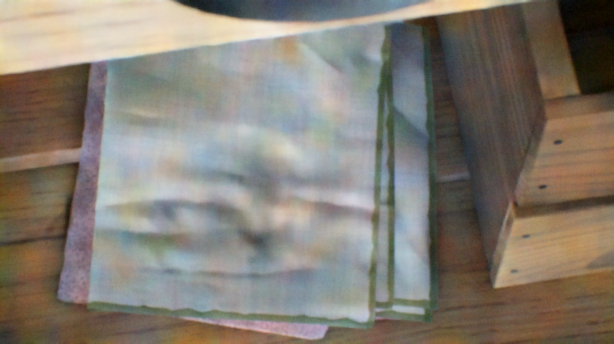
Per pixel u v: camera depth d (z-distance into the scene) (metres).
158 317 0.883
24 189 0.908
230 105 0.899
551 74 0.713
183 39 0.423
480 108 0.850
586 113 0.707
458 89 0.907
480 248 0.898
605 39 0.889
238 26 0.421
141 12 0.407
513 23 0.743
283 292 0.867
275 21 0.365
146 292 0.867
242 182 0.889
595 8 0.939
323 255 0.875
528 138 0.746
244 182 0.889
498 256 0.859
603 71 0.882
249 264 0.873
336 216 0.883
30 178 0.911
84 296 0.870
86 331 0.879
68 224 0.901
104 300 0.862
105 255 0.869
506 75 0.774
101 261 0.868
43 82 0.914
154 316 0.883
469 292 0.889
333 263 0.873
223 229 0.880
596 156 0.748
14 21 0.402
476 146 0.877
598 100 0.709
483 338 0.880
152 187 0.882
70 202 0.906
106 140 0.879
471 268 0.894
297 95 0.908
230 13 0.364
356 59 0.911
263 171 0.892
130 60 0.890
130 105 0.883
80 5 0.400
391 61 0.914
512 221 0.809
